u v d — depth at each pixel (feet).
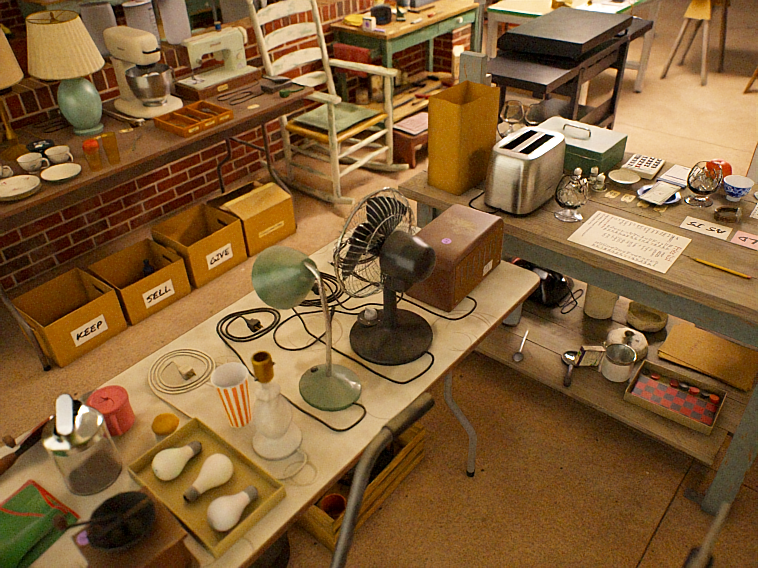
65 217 10.436
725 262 5.522
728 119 14.701
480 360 8.409
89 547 3.360
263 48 11.197
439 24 13.771
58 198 7.723
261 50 11.213
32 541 3.663
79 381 8.370
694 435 6.408
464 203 6.558
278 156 13.656
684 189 6.625
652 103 15.699
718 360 7.212
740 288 5.212
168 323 9.300
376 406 4.560
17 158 7.942
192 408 4.612
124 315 9.312
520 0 14.165
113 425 4.252
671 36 20.392
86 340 8.740
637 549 6.157
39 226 10.155
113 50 9.295
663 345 7.457
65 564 3.652
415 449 6.840
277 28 12.391
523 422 7.513
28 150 8.484
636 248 5.740
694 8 15.781
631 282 5.823
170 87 9.429
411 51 15.878
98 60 8.551
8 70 7.775
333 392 4.578
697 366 7.152
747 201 6.372
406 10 13.869
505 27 22.052
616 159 7.111
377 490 6.435
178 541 3.387
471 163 6.633
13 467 4.235
